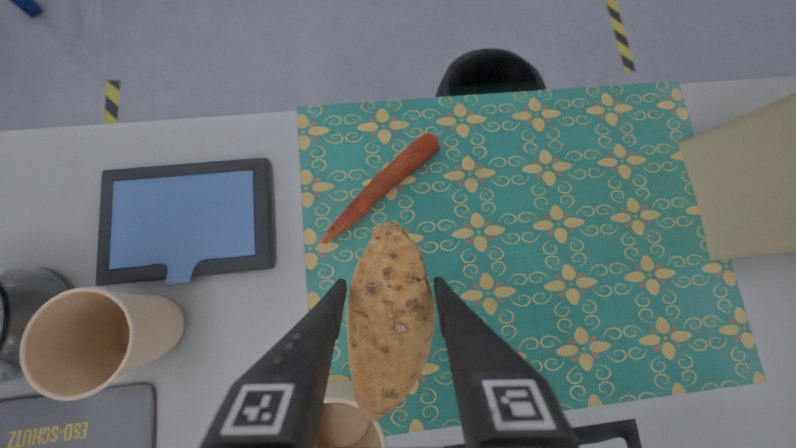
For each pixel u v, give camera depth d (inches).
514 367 4.99
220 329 13.48
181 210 13.71
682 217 15.46
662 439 13.60
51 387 9.77
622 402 13.79
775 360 14.46
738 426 13.86
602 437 13.46
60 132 14.66
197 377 13.10
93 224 13.99
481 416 4.30
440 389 13.47
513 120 15.94
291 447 4.10
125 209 13.60
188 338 13.35
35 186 14.16
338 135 15.31
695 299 14.75
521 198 15.21
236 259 13.50
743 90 17.00
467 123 15.78
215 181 14.02
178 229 13.56
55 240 13.79
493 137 15.71
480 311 14.15
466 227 14.81
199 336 13.39
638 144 16.05
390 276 7.45
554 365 13.89
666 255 15.07
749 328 14.64
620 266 14.85
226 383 13.12
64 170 14.36
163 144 14.81
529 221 15.02
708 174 15.09
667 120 16.39
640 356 14.15
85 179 14.33
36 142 14.52
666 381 14.01
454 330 5.95
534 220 15.04
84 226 13.96
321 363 5.44
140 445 12.29
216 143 14.95
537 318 14.22
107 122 51.25
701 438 13.69
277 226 14.40
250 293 13.81
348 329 7.81
